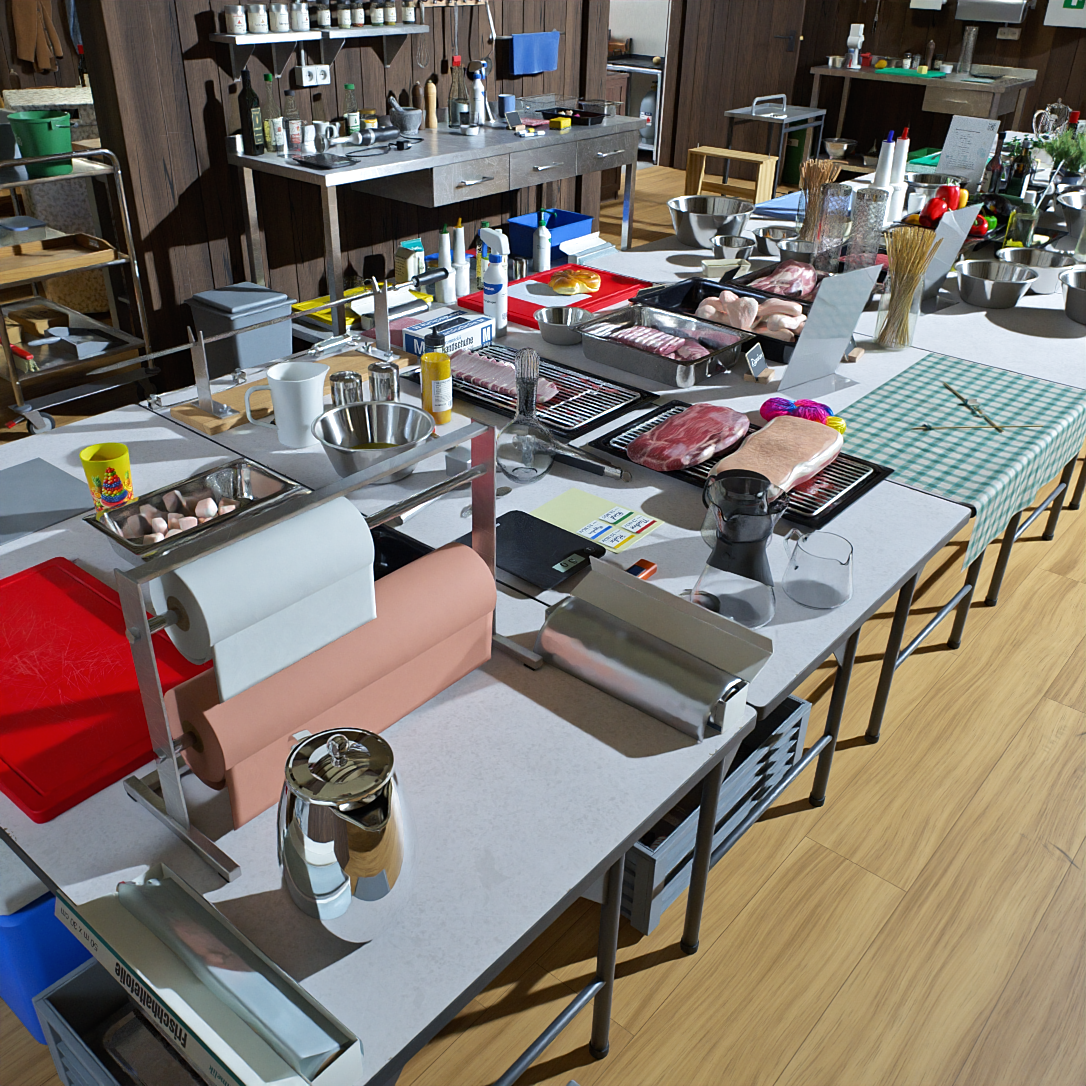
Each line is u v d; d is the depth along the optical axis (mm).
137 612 1054
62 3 7573
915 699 2650
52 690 1416
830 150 7790
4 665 1461
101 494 1820
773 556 1805
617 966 1944
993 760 2458
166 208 3930
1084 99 7015
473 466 1434
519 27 5050
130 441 2149
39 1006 1602
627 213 5261
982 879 2144
